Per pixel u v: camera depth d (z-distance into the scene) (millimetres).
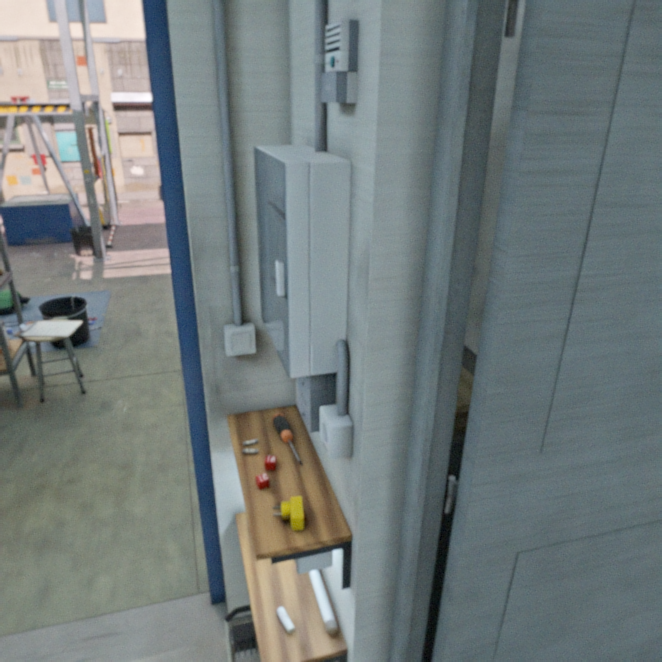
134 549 2174
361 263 839
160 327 4259
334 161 823
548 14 621
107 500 2437
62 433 2914
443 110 716
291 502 1094
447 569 1041
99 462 2689
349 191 848
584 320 823
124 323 4327
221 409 1456
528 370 839
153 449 2794
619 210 756
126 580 2033
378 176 748
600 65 663
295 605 1315
